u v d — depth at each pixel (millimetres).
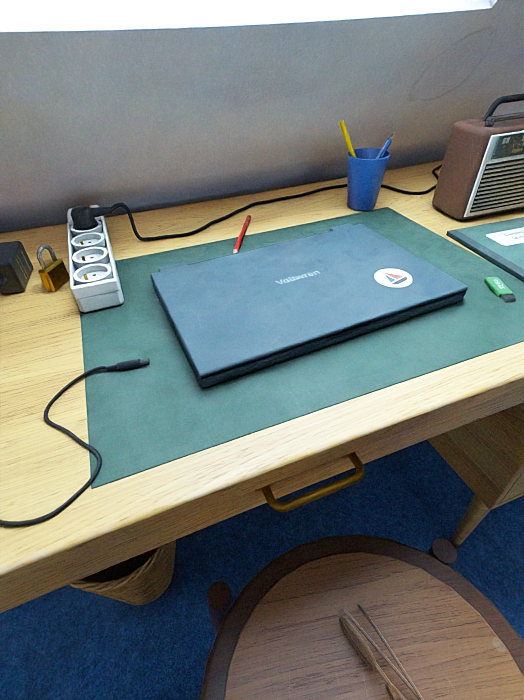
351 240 598
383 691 441
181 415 373
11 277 535
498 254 582
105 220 747
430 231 666
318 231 681
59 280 556
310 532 1024
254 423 363
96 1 450
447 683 446
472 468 806
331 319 445
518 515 1048
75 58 469
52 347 459
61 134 573
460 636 478
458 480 1127
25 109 516
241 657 465
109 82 513
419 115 810
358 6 538
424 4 566
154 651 847
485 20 615
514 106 901
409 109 778
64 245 668
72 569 351
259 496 401
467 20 602
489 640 475
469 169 638
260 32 508
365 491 1107
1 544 288
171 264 605
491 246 602
